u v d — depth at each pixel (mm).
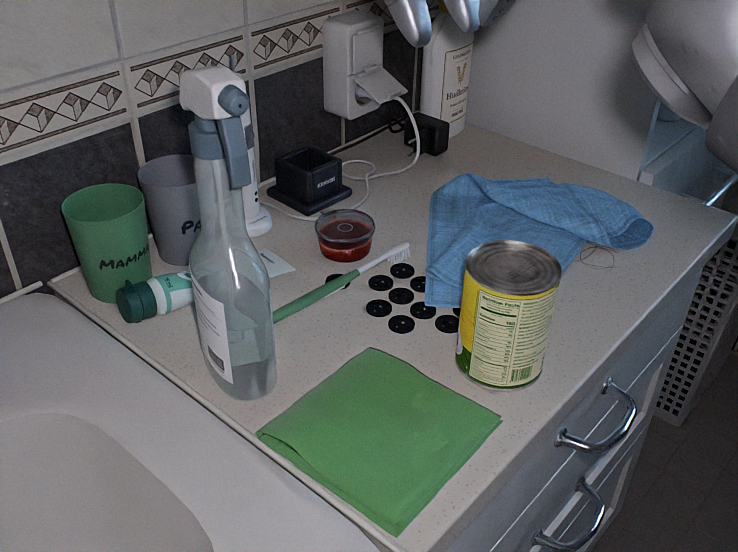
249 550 480
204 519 500
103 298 693
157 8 701
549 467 721
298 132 918
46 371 616
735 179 1116
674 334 943
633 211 804
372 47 889
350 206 857
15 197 668
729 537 1497
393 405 585
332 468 532
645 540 1488
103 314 684
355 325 677
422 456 544
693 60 285
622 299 716
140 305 652
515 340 577
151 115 743
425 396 598
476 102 1071
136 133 739
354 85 898
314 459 535
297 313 690
